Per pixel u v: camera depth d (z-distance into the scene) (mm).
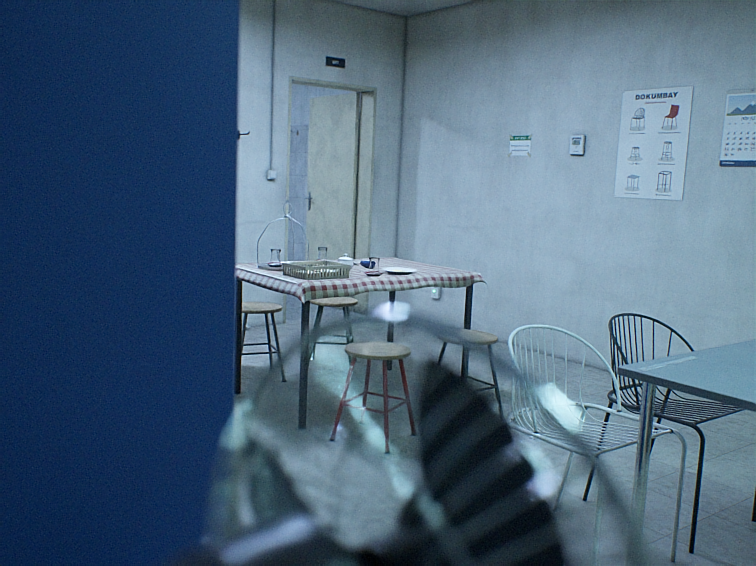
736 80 4381
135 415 930
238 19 942
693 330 4674
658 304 4858
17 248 822
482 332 4076
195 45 913
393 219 6923
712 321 4573
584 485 3186
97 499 915
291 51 6050
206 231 954
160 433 954
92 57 843
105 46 849
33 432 859
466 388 331
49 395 864
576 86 5282
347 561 293
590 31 5166
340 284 3695
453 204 6343
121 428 922
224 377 998
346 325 366
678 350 4762
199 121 929
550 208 5521
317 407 4100
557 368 5203
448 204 6392
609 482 278
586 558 330
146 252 911
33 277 836
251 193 6005
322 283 3641
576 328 5388
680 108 4663
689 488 3202
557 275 5501
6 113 798
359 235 6881
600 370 5198
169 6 887
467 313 4326
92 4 835
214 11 922
